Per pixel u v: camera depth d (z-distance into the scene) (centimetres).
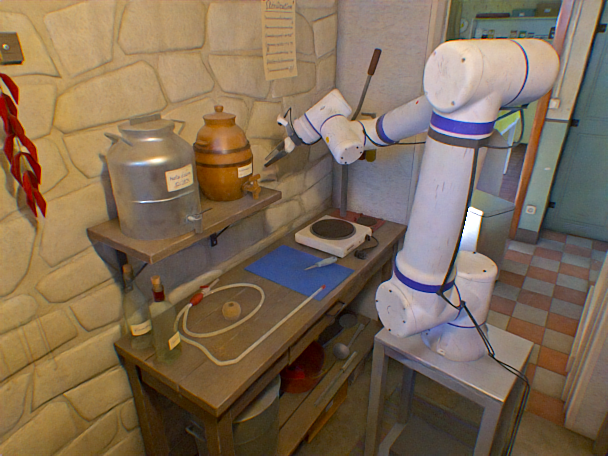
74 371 121.0
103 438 136.2
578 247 364.8
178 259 144.4
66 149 104.9
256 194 127.3
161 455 151.1
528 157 347.4
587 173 363.0
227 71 142.1
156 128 99.9
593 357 182.2
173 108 128.5
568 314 279.8
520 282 314.7
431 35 172.5
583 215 376.0
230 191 127.2
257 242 181.8
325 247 175.9
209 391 111.4
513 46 81.9
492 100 82.0
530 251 358.2
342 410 209.4
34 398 113.3
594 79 337.4
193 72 130.7
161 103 123.5
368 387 222.7
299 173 196.5
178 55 125.0
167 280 142.5
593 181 362.6
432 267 102.7
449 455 152.4
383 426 200.4
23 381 109.6
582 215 376.4
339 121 135.2
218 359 122.1
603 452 186.3
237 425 138.5
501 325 269.3
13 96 85.6
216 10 132.6
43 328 110.2
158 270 138.1
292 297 150.1
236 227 166.5
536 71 83.3
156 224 104.7
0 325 101.4
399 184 204.3
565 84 317.3
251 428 141.5
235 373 117.1
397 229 200.8
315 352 202.2
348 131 132.9
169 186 102.2
